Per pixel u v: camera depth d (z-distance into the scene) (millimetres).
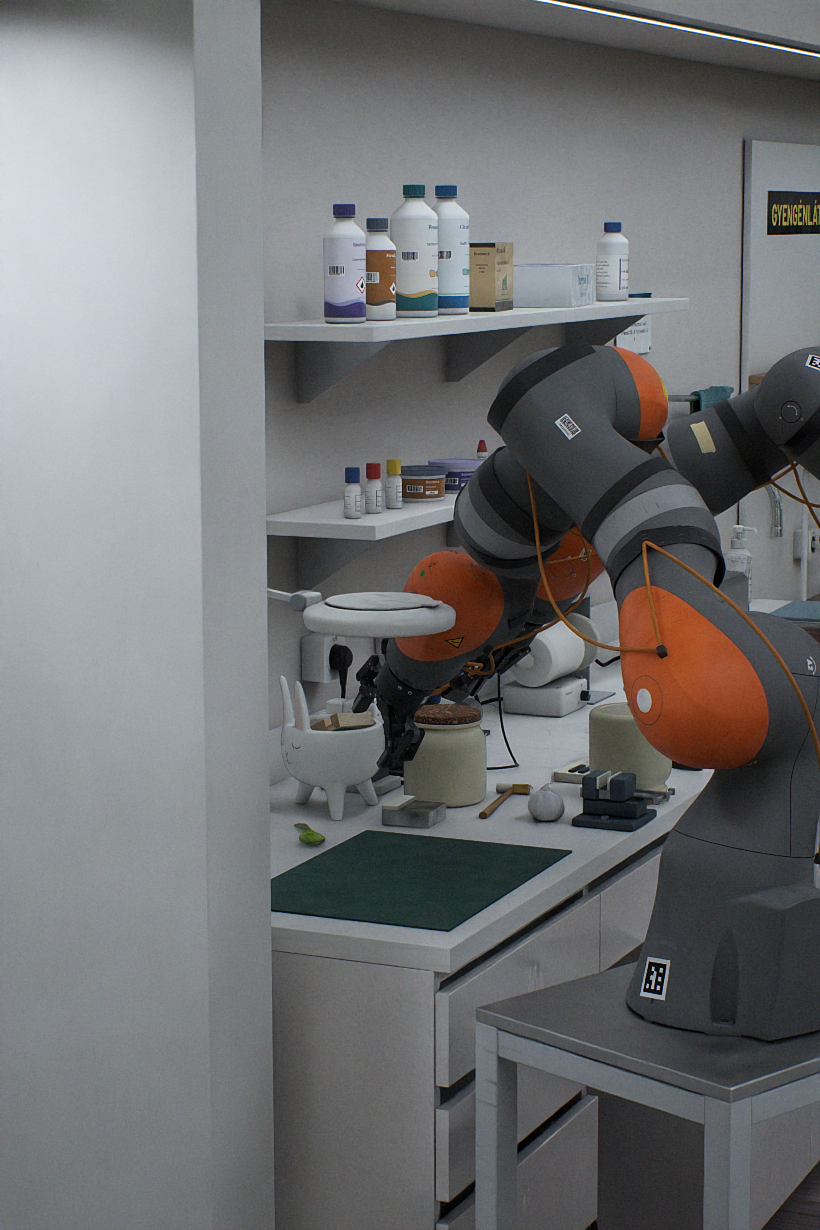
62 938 2950
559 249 4776
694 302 5499
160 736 2856
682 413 5472
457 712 3694
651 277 5243
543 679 4325
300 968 3055
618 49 4992
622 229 5073
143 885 2893
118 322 2805
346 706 3778
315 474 3924
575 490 2946
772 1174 4266
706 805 2869
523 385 2971
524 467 3001
